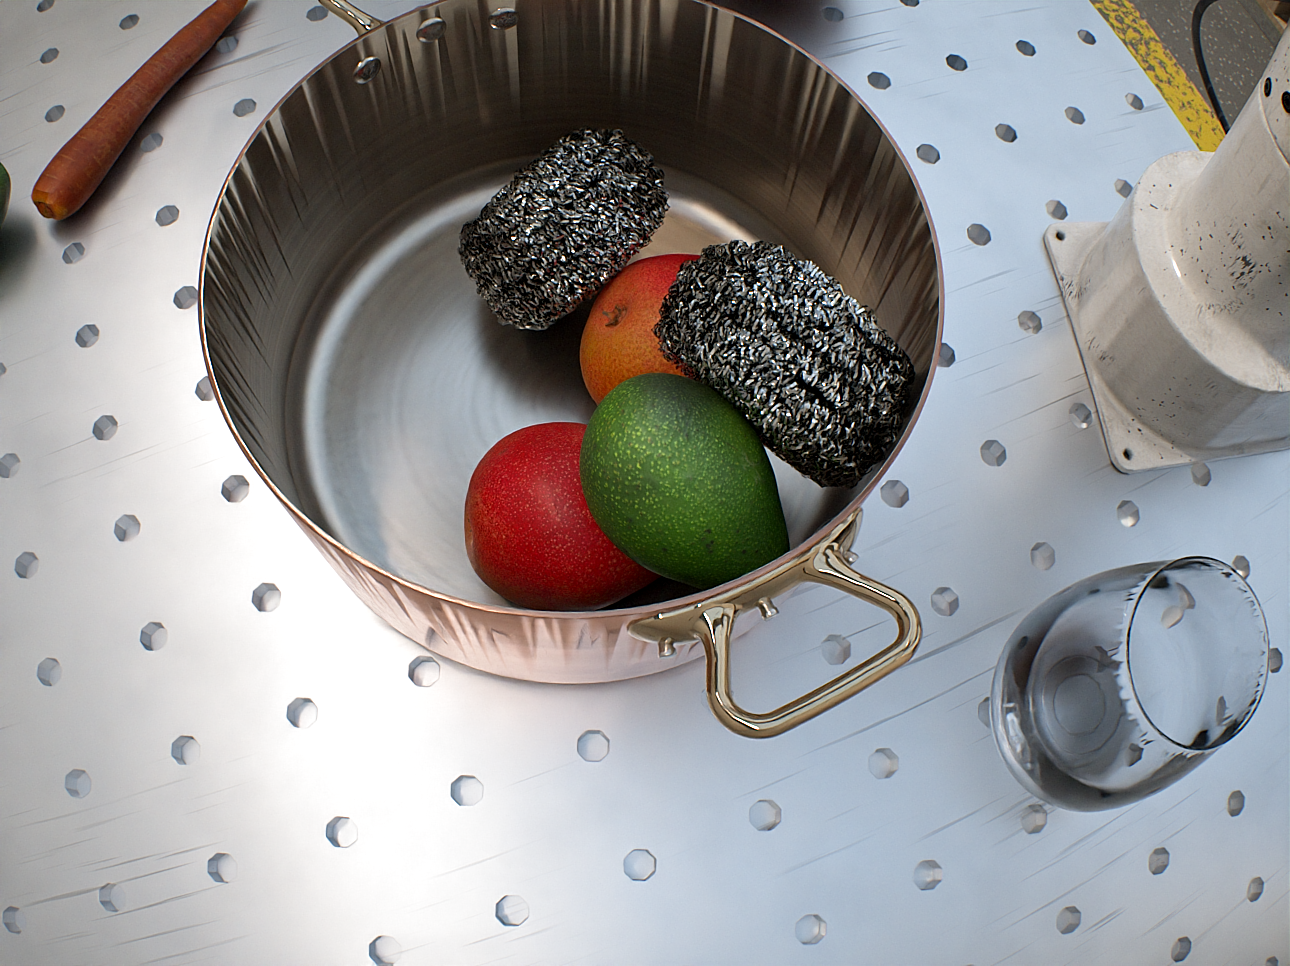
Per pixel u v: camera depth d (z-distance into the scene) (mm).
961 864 384
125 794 408
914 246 356
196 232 500
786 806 397
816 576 307
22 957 382
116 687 424
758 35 376
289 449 444
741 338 314
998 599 421
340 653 426
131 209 508
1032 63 522
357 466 452
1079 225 477
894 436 335
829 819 394
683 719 412
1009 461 442
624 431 324
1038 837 385
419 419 458
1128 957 360
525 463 376
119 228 504
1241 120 325
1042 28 532
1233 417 395
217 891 394
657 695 415
